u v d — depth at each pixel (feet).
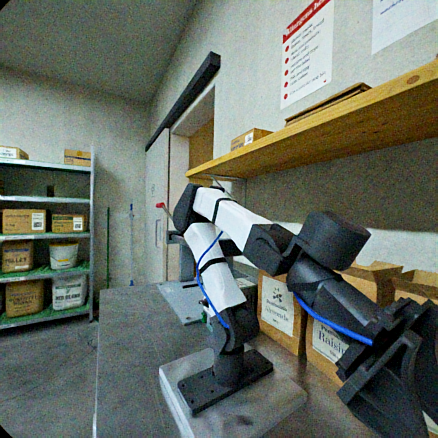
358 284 1.354
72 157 7.555
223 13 4.047
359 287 1.348
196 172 2.951
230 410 1.203
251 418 1.160
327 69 2.145
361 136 1.452
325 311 0.837
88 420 4.202
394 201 1.645
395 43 1.652
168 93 7.444
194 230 1.582
